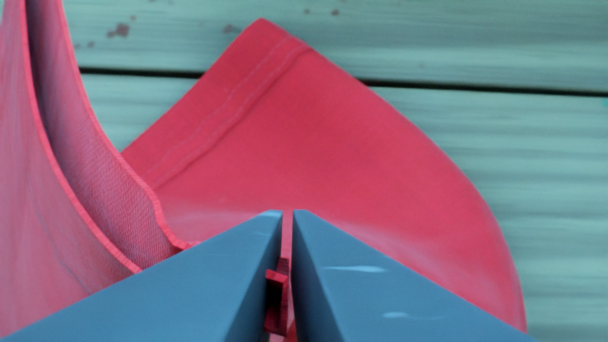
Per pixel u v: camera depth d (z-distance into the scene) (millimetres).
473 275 343
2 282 243
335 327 106
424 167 371
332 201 375
